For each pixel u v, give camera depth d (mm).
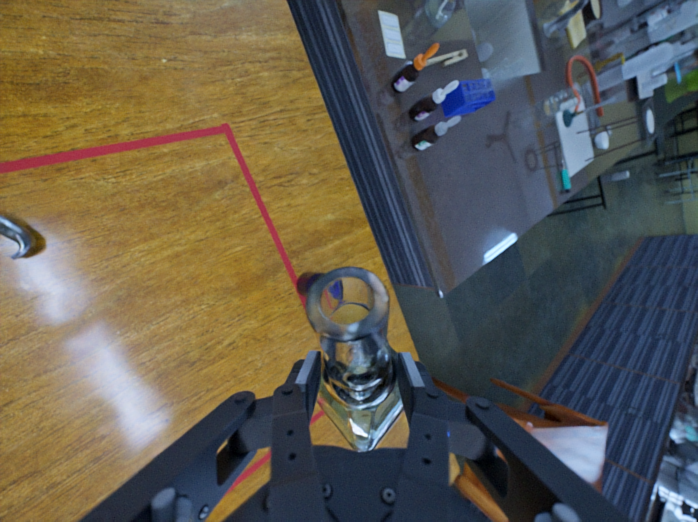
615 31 1390
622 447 1908
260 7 539
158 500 63
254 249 526
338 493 66
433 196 664
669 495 1702
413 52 636
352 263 642
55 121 386
